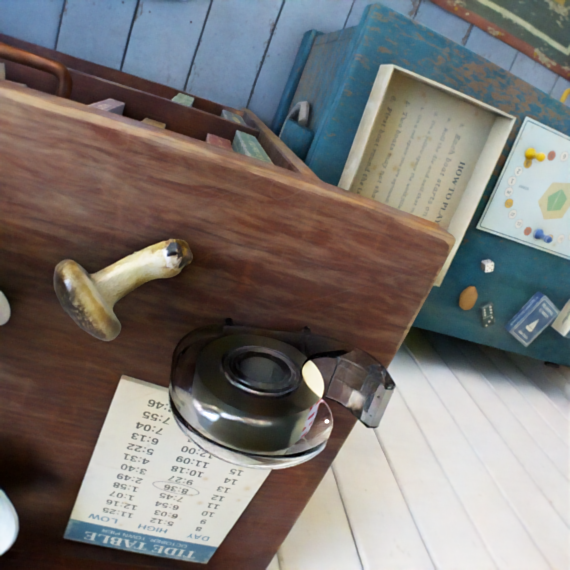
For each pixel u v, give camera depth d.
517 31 0.991
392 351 0.243
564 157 0.653
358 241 0.210
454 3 0.946
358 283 0.220
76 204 0.183
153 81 0.861
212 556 0.308
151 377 0.228
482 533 0.489
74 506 0.260
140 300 0.207
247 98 0.986
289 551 0.390
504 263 0.730
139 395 0.227
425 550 0.440
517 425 0.761
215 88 0.967
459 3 0.947
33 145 0.169
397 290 0.226
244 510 0.288
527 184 0.665
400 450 0.585
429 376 0.816
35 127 0.167
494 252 0.717
